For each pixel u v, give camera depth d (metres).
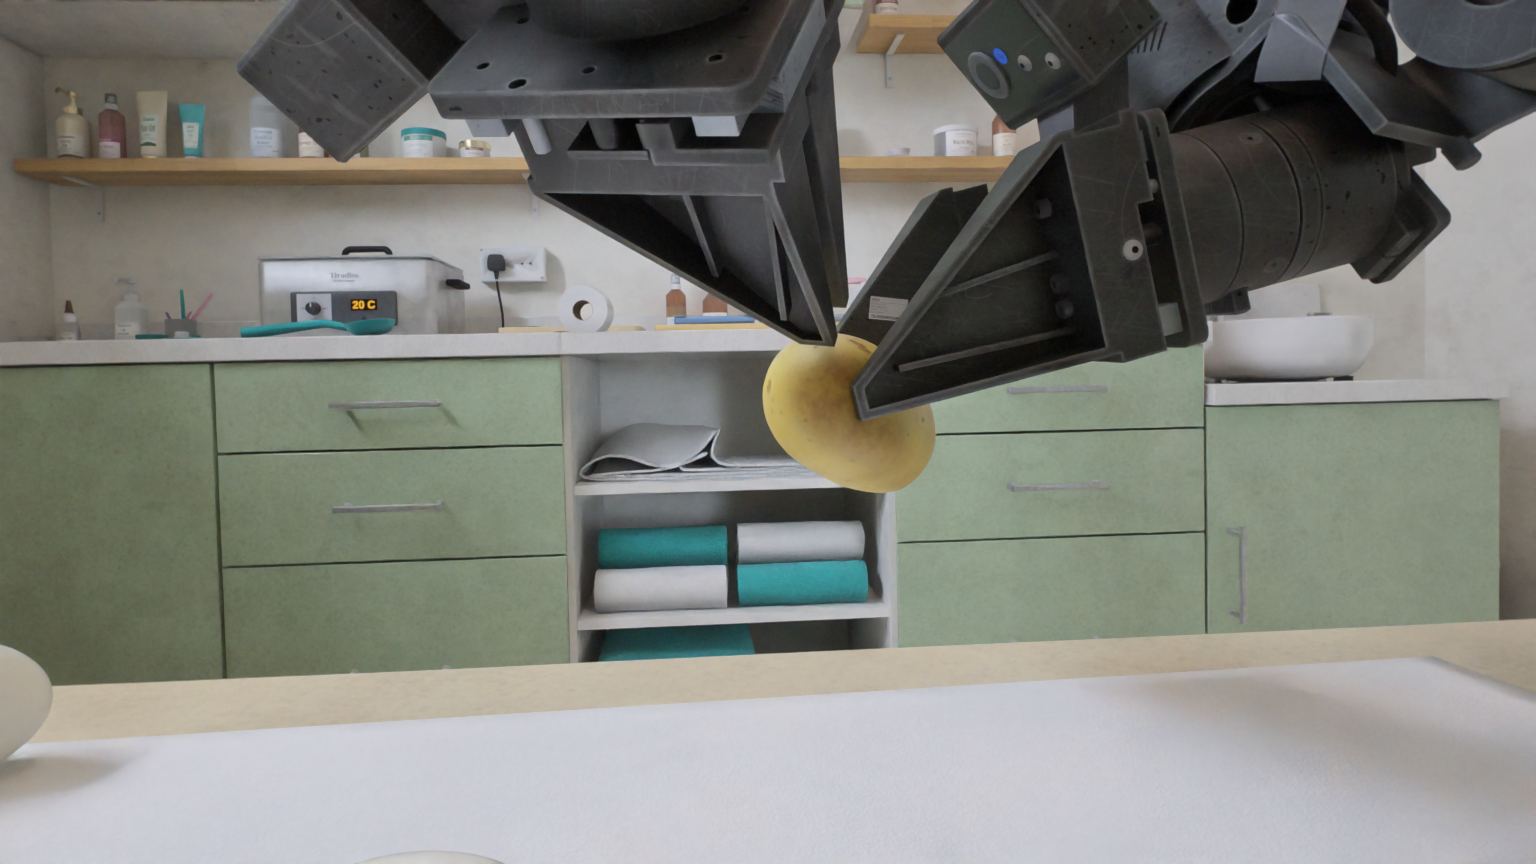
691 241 0.251
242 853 0.211
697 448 1.695
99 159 1.848
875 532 1.765
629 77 0.172
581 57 0.181
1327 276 2.214
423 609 1.558
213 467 1.523
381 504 1.547
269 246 2.016
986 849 0.206
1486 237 2.059
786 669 0.344
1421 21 0.259
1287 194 0.287
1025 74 0.298
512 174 1.957
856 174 2.029
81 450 1.504
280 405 1.529
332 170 1.887
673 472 1.696
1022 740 0.267
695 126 0.175
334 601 1.546
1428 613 1.703
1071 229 0.251
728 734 0.277
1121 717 0.283
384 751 0.269
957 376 0.268
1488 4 0.253
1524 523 1.981
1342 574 1.687
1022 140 2.144
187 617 1.525
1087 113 0.294
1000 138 2.052
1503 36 0.242
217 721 0.304
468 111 0.183
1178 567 1.664
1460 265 2.130
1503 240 2.015
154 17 1.767
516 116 0.181
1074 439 1.641
